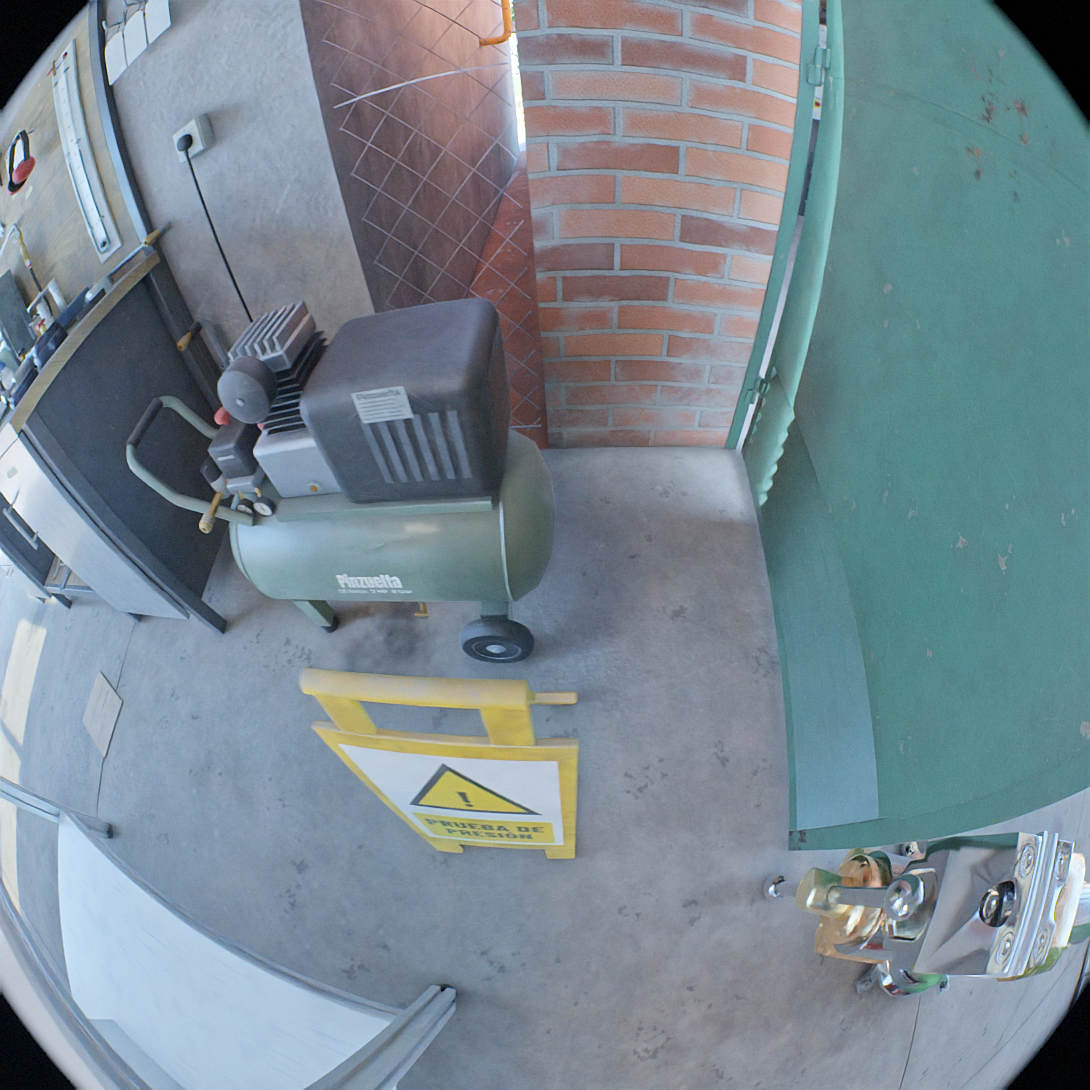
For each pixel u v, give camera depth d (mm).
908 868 333
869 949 321
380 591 750
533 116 556
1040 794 138
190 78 299
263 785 795
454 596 761
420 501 644
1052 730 146
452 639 972
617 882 682
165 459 807
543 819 522
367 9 470
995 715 237
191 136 399
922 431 396
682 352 974
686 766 787
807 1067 354
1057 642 161
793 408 821
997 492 261
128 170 387
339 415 489
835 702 615
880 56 196
